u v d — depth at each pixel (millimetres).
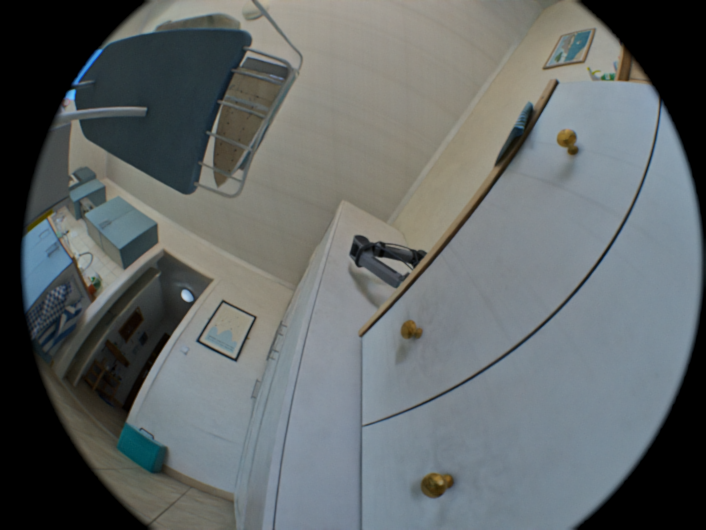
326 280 705
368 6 838
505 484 76
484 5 613
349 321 611
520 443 97
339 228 1101
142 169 267
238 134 279
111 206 1138
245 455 628
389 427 259
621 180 79
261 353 1720
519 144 254
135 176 1573
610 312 80
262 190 1931
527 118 221
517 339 167
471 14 751
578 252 130
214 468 674
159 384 875
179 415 823
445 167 1506
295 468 225
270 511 132
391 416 277
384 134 1652
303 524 130
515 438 105
